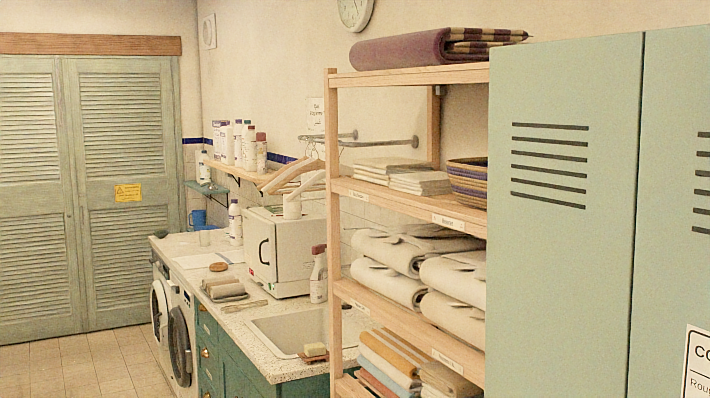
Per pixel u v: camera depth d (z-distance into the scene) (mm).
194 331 3472
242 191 4558
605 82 963
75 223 5110
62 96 4965
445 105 2265
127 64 5135
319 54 3190
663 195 889
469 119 2147
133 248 5354
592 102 988
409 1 2419
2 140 4847
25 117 4889
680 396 891
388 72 1744
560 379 1098
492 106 1201
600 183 987
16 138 4877
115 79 5125
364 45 1937
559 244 1075
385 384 2072
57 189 5034
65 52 4922
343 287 2125
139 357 4765
